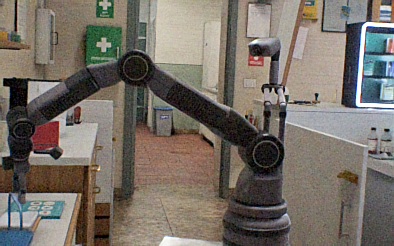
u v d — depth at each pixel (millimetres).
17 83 1929
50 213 1447
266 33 4609
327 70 4767
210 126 1148
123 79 1100
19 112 1098
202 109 1140
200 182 5327
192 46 8900
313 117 2969
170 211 4221
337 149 2210
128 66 1095
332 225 2239
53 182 1735
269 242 1150
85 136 2222
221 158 4732
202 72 8981
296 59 4704
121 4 4383
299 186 2588
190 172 5804
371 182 2867
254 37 4596
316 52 4729
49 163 1726
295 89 4735
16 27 3081
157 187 5025
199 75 8977
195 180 5410
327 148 2300
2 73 2723
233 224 1170
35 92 1992
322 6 4689
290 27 2955
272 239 1152
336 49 4759
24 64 3397
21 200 1189
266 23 4599
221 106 1150
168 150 7230
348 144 2119
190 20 8843
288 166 2732
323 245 2318
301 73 4727
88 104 2742
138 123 10330
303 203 2537
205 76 8690
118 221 3893
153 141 8012
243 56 4616
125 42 4425
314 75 4751
